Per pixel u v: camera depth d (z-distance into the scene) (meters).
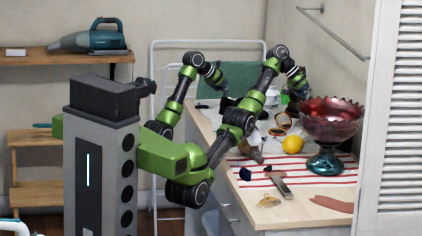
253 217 3.203
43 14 4.705
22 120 4.866
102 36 4.632
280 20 4.718
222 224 3.843
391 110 2.862
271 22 4.868
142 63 4.906
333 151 3.594
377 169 2.913
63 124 3.226
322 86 4.150
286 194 3.348
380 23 2.773
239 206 3.427
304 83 3.702
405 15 2.772
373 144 2.882
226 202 3.614
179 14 4.861
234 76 4.460
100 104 3.116
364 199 2.942
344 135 3.468
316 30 4.204
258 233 3.191
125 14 4.799
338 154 3.771
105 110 3.108
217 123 4.033
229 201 3.569
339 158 3.733
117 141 3.095
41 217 5.013
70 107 3.204
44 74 4.810
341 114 3.641
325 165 3.558
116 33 4.659
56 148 4.958
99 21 4.637
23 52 4.569
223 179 3.651
